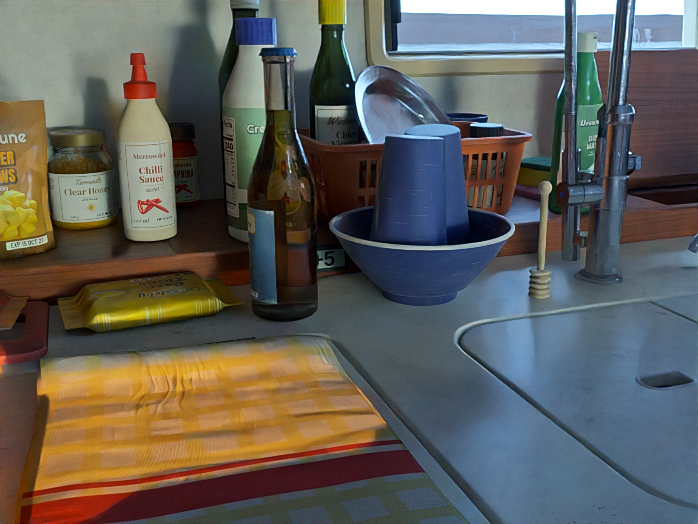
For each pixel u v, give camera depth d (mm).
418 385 550
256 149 775
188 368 554
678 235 951
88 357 548
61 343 626
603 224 759
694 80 1159
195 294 676
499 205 925
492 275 799
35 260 751
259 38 762
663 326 662
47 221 779
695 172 1182
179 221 906
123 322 643
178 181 960
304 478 425
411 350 610
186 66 985
